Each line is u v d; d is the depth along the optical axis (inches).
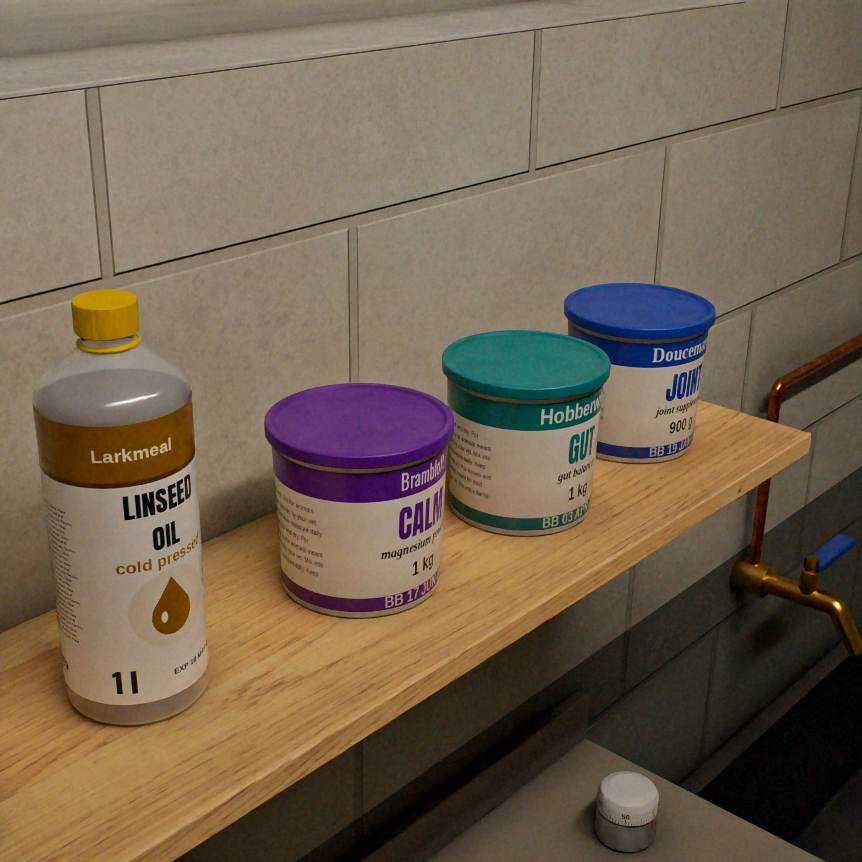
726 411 48.52
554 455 38.26
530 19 45.35
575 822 54.32
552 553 38.40
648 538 39.56
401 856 50.62
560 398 37.48
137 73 32.99
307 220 38.38
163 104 33.45
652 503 41.48
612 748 63.32
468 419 38.46
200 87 34.18
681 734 69.05
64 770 29.01
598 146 48.44
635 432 43.61
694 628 66.58
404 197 41.26
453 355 39.62
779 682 77.73
